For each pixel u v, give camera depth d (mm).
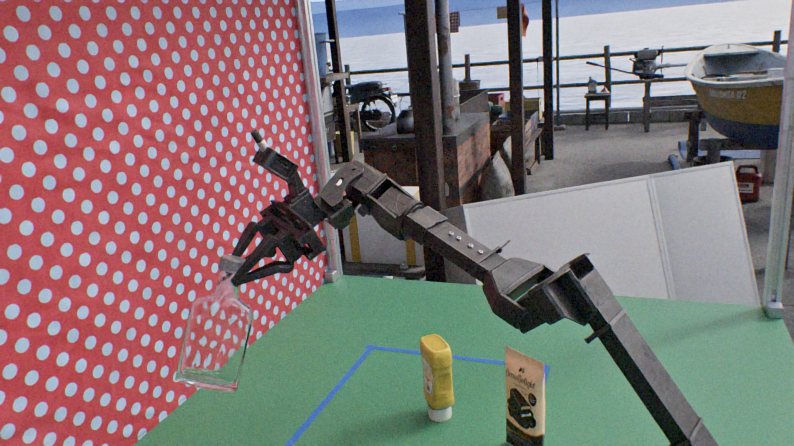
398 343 1345
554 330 1338
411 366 1248
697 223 2348
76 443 970
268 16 1430
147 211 1096
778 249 1291
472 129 4379
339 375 1240
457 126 4337
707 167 2375
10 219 857
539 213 2218
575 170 5901
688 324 1310
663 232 2314
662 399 604
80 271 967
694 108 7805
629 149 6579
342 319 1485
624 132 7528
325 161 1647
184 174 1182
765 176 4915
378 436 1040
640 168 5747
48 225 913
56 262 927
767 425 978
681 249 2326
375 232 2772
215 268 1277
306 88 1594
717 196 2376
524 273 701
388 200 790
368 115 8990
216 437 1079
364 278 1724
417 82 2376
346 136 7216
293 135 1547
